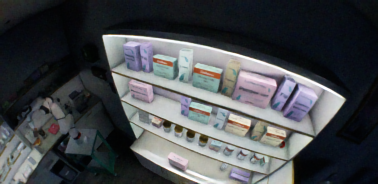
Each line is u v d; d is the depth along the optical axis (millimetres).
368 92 343
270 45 554
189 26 673
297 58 476
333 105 430
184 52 677
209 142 1166
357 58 328
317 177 1004
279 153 765
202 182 1199
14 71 610
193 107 891
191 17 665
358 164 587
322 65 492
